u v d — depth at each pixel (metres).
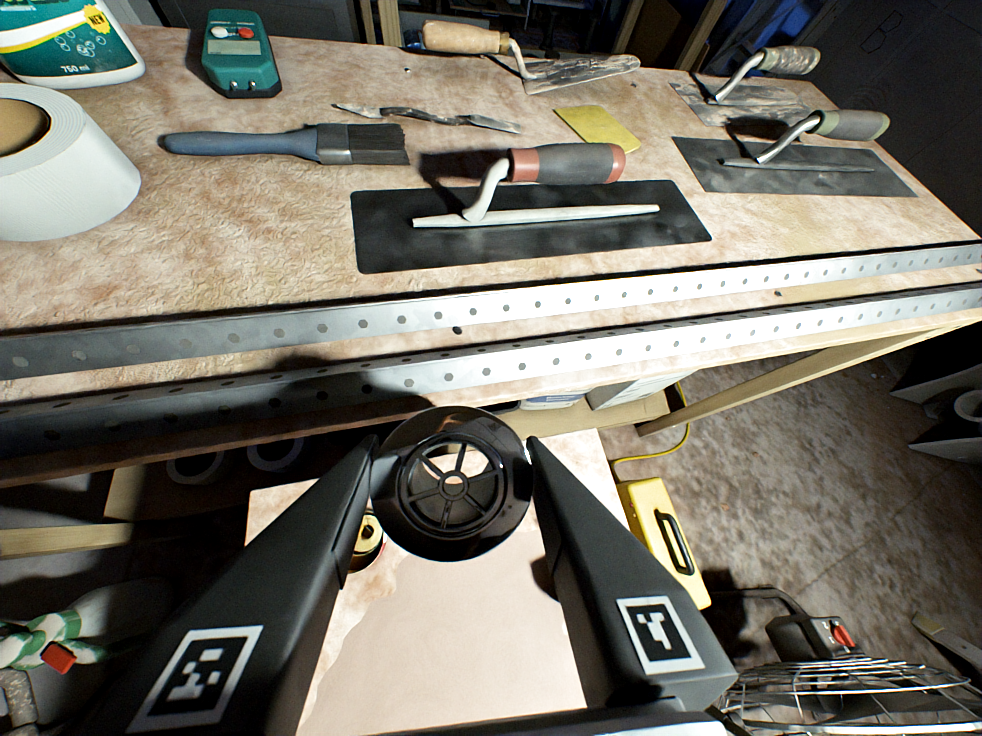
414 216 0.313
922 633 0.978
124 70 0.326
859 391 1.375
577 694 0.332
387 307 0.247
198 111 0.332
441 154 0.361
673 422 0.957
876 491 1.180
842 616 0.978
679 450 1.133
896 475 1.222
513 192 0.350
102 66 0.315
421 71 0.429
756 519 1.068
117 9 0.938
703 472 1.111
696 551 0.996
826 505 1.127
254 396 0.207
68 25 0.287
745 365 1.343
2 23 0.270
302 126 0.346
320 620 0.099
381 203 0.314
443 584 0.355
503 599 0.357
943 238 0.445
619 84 0.498
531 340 0.270
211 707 0.071
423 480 0.190
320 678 0.309
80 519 0.809
